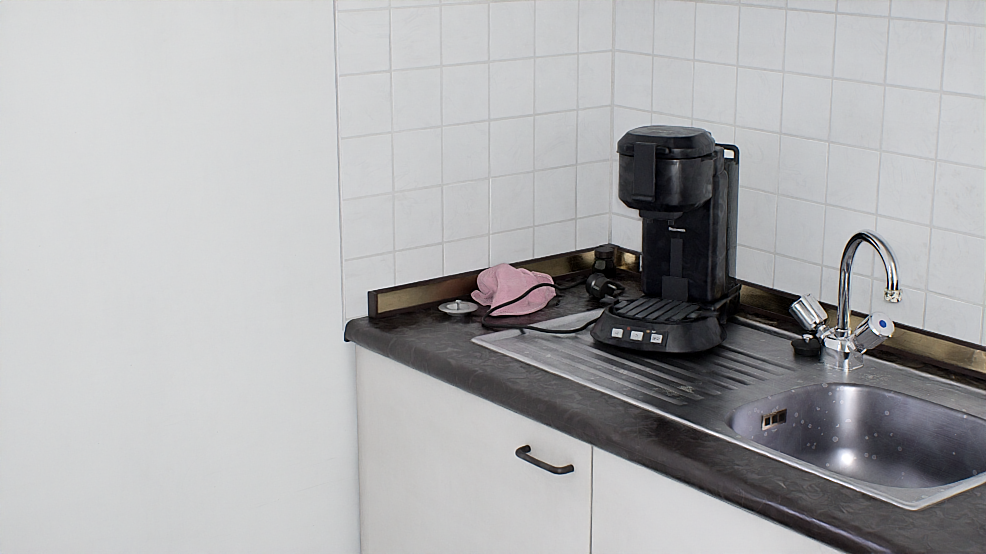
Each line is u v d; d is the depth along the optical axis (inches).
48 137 84.56
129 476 92.03
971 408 83.14
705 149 91.08
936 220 89.49
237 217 93.09
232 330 94.48
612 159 111.15
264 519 98.86
